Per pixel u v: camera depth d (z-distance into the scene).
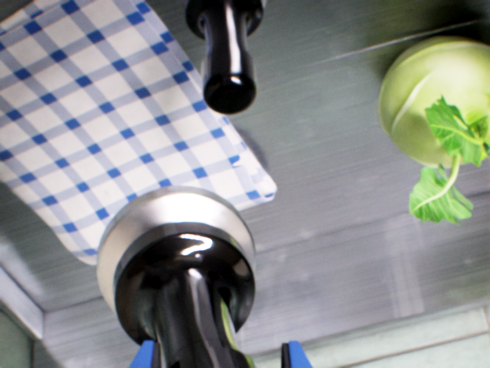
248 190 0.674
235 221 0.314
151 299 0.289
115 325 0.783
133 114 0.617
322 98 0.634
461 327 0.701
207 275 0.290
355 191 0.724
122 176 0.669
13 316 0.763
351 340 0.724
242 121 0.645
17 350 0.822
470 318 0.702
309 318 0.728
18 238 0.723
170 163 0.663
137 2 0.542
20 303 0.769
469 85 0.561
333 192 0.722
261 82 0.614
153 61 0.577
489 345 0.686
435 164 0.617
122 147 0.644
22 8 0.532
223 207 0.310
